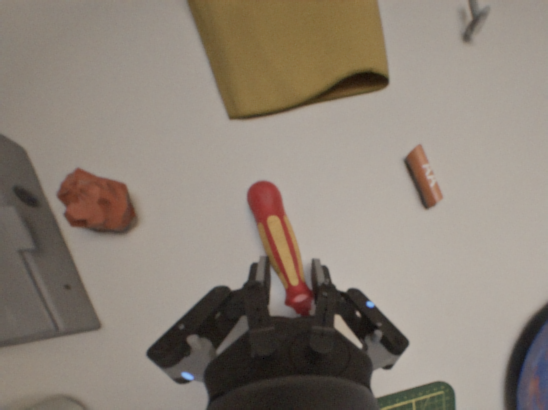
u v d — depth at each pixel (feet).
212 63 0.438
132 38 0.412
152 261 0.496
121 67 0.417
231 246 0.525
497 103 0.592
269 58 0.447
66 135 0.420
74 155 0.429
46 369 0.494
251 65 0.446
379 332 0.363
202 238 0.509
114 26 0.403
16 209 0.357
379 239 0.600
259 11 0.424
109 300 0.494
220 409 0.186
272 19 0.426
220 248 0.521
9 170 0.374
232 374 0.276
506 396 0.832
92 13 0.392
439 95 0.556
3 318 0.380
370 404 0.218
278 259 0.480
